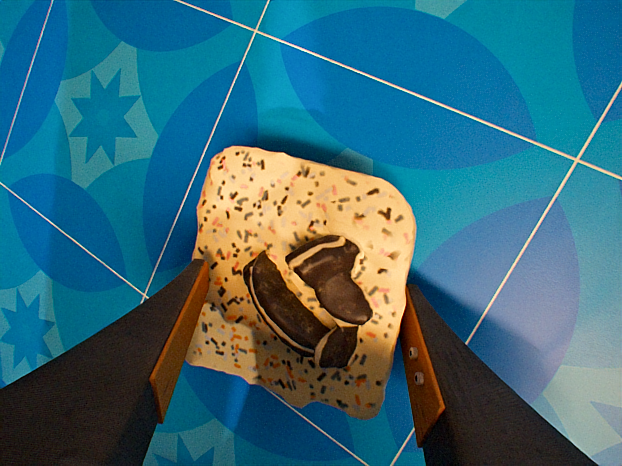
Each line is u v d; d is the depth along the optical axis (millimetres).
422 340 107
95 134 208
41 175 224
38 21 224
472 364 100
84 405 75
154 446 195
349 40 156
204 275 121
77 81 212
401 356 150
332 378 115
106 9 204
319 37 161
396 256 110
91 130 209
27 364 230
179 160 187
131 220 199
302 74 164
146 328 95
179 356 103
